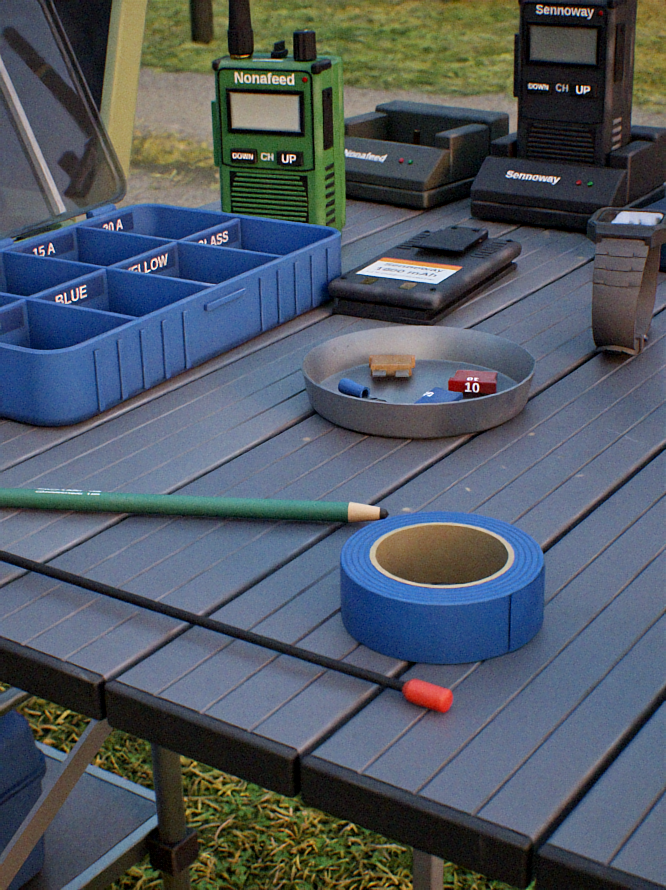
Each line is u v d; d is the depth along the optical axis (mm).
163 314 593
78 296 642
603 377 603
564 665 397
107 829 1166
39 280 680
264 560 458
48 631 420
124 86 999
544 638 410
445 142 873
